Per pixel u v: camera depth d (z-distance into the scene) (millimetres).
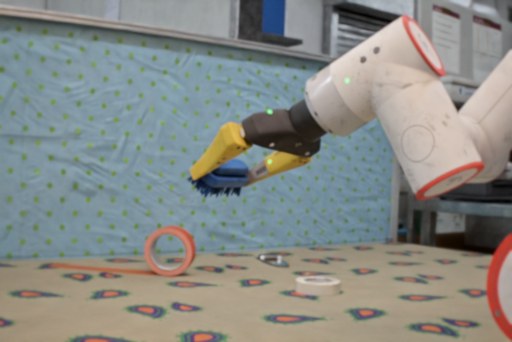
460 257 1808
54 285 1185
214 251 1765
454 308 1116
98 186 1559
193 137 1716
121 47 1583
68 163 1510
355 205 2081
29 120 1448
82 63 1522
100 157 1560
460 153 625
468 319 1028
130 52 1598
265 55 1850
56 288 1158
